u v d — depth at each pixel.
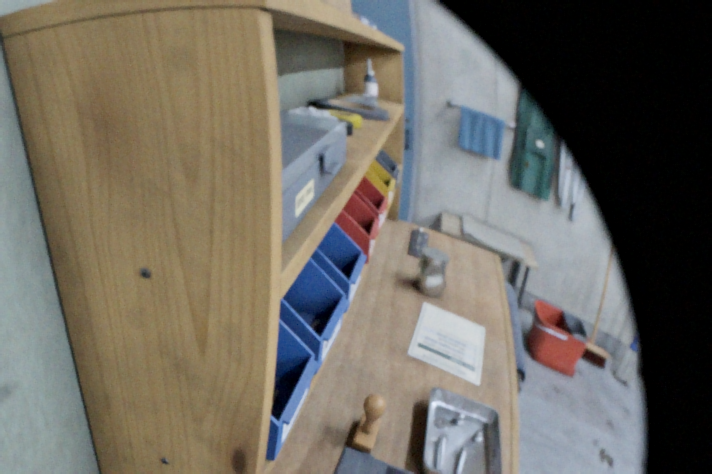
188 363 0.343
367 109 0.697
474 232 1.923
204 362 0.333
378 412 0.568
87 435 0.485
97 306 0.360
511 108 1.394
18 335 0.361
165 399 0.384
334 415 0.662
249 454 0.366
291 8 0.166
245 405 0.336
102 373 0.410
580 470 1.321
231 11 0.158
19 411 0.392
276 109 0.196
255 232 0.244
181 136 0.228
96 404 0.444
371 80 0.789
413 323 0.784
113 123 0.244
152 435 0.425
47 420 0.425
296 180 0.292
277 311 0.285
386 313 0.814
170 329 0.332
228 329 0.302
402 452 0.594
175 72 0.201
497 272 0.892
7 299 0.339
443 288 0.814
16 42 0.231
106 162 0.267
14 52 0.237
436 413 0.625
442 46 1.433
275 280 0.264
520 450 1.485
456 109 1.665
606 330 1.671
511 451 0.549
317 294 0.513
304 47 0.645
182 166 0.241
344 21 0.251
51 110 0.259
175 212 0.266
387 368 0.711
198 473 0.420
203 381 0.346
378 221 0.627
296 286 0.525
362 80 0.883
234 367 0.320
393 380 0.691
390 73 0.816
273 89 0.187
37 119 0.269
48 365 0.402
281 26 0.378
